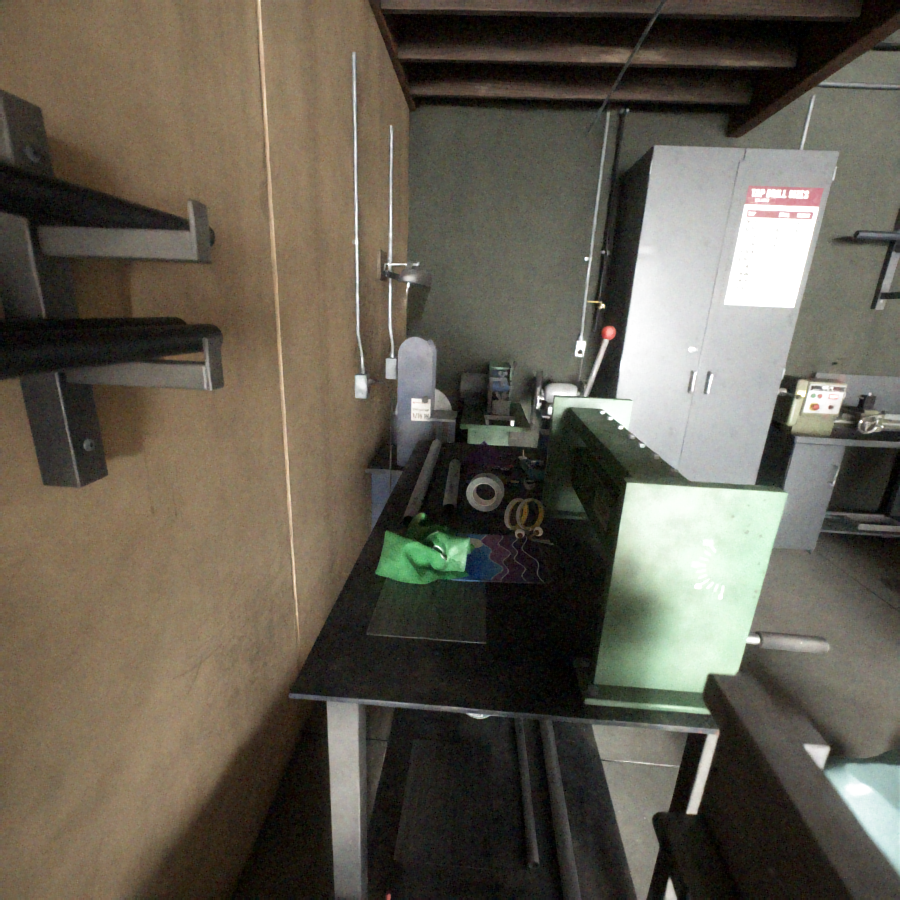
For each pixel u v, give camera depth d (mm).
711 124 2905
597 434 981
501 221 3137
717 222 2543
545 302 3271
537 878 1090
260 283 1155
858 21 1888
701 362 2757
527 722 1505
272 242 1215
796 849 296
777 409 3145
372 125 2111
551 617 892
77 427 591
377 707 1813
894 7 1718
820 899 274
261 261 1153
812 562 3087
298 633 1578
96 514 694
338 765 781
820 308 3173
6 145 487
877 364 3256
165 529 854
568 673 754
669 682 713
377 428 2625
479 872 1096
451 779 1309
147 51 737
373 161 2168
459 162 3050
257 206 1116
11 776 587
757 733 356
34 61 559
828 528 3179
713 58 2276
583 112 2927
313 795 1478
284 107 1225
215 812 1098
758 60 2267
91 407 610
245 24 1014
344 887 869
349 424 2043
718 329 2703
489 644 812
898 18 1733
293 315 1367
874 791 999
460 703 687
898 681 2074
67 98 605
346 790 796
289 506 1437
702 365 2761
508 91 2708
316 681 715
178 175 828
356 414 2150
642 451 871
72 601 662
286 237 1287
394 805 1235
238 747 1194
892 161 2903
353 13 1742
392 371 2743
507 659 779
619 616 684
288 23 1217
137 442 769
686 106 2885
